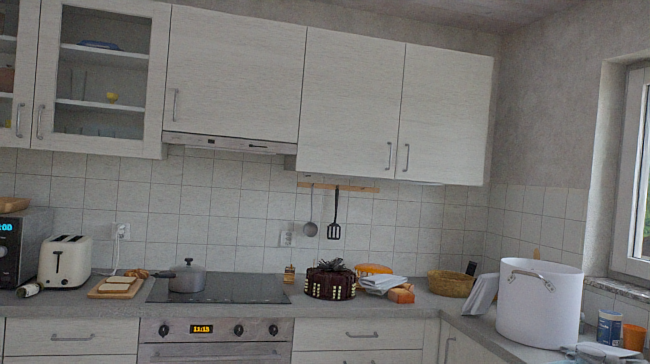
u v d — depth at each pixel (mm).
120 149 1899
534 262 1862
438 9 2399
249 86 2022
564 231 2128
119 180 2219
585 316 1976
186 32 1948
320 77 2101
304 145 2093
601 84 2012
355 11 2498
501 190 2608
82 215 2183
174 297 1821
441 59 2251
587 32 2100
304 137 2092
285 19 2404
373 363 1923
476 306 1862
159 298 1791
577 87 2132
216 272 2305
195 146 1970
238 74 2009
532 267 1863
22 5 1792
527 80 2479
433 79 2244
